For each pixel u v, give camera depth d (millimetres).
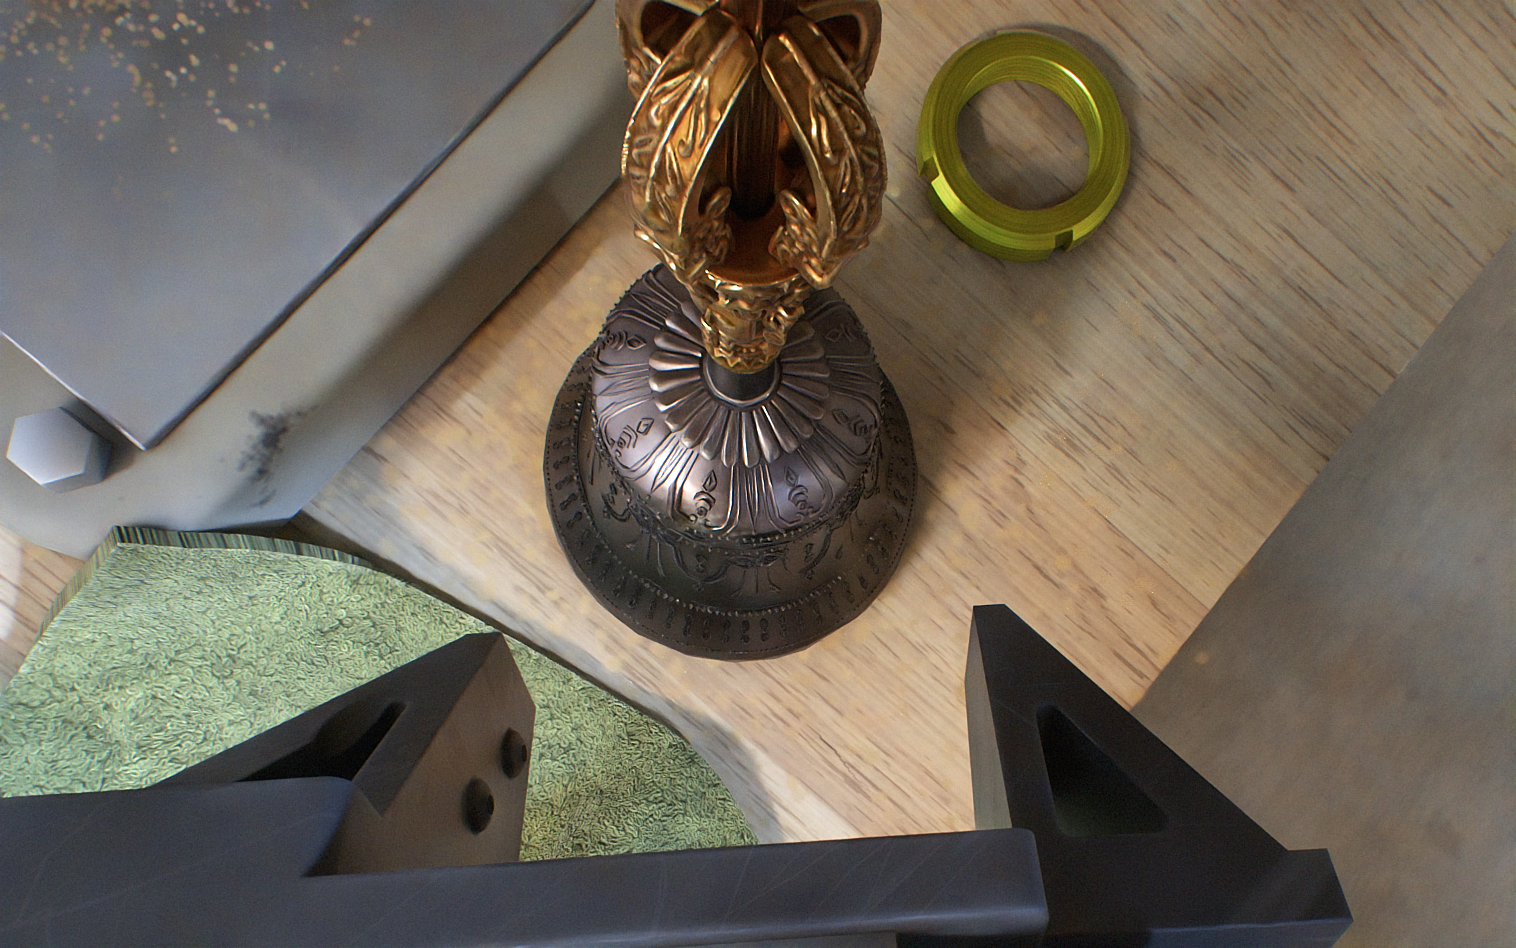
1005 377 295
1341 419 308
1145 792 118
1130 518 297
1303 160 312
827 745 281
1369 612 1089
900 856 85
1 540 259
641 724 270
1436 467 1110
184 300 230
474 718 121
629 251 284
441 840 109
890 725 284
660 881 84
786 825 279
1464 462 1114
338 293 238
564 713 268
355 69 239
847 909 83
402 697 117
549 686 268
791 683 281
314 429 243
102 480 228
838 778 281
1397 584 1095
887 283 293
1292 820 1062
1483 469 1116
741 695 279
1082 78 295
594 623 276
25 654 258
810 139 118
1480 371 1123
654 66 129
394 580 262
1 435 227
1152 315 302
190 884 84
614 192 284
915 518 289
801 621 264
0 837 87
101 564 227
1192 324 304
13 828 87
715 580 244
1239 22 312
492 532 274
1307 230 311
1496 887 1085
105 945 82
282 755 107
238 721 258
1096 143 297
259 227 234
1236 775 1058
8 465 227
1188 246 305
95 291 228
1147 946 111
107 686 255
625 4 124
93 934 82
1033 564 293
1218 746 1057
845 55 132
